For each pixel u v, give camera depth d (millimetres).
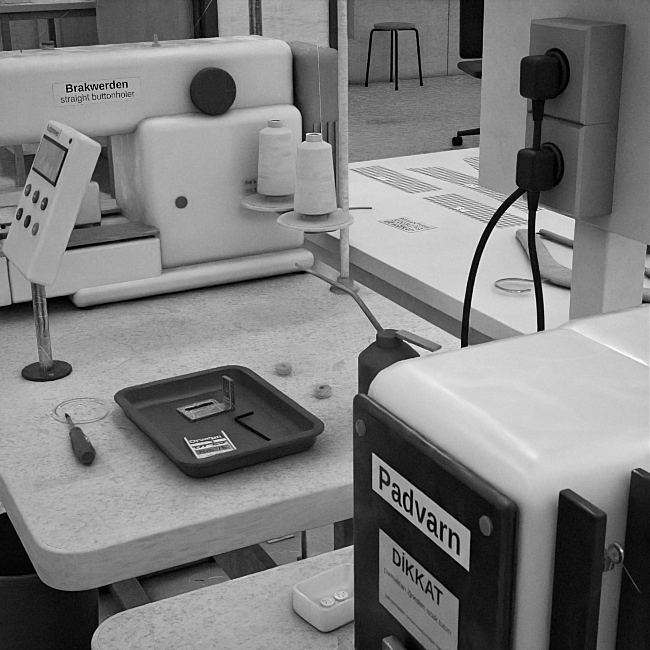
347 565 914
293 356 1399
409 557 379
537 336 421
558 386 377
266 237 1686
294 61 1662
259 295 1622
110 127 1555
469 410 362
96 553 985
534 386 377
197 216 1625
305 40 4295
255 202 1598
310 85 1657
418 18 8857
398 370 396
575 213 1002
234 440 1169
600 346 411
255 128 1625
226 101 1591
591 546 307
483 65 1155
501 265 1674
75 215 1253
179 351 1420
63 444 1176
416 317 1526
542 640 337
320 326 1498
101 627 875
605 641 346
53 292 1539
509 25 1105
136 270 1585
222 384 1241
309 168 1467
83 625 1960
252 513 1049
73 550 981
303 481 1094
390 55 8747
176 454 1096
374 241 1804
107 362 1389
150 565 1015
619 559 320
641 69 954
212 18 4090
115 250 1562
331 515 1092
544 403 364
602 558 308
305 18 4268
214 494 1072
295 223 1489
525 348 410
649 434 345
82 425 1219
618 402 364
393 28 8344
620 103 984
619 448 337
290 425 1196
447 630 364
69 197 1243
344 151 1565
